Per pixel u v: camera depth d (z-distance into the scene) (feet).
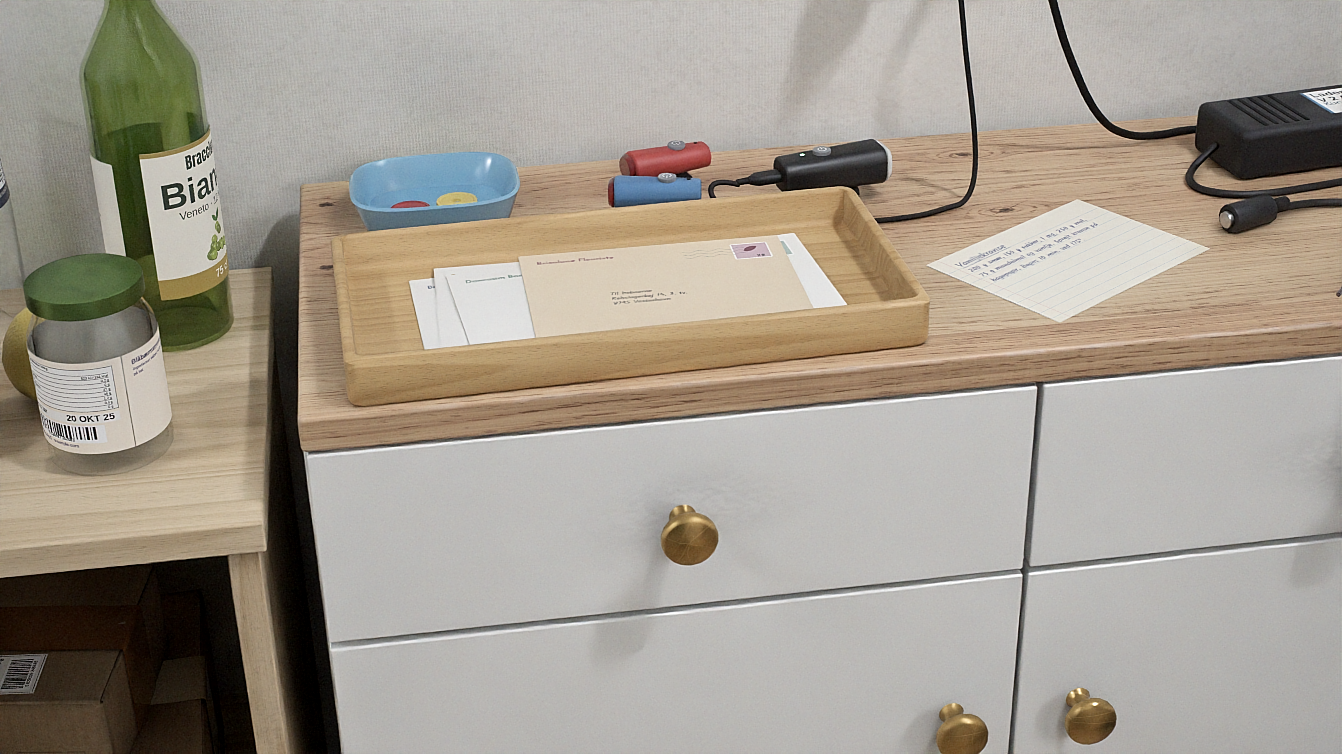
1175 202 4.292
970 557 3.908
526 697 3.895
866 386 3.683
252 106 4.413
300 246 4.172
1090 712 4.024
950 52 4.623
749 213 4.120
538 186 4.423
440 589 3.743
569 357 3.586
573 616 3.823
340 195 4.399
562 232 4.057
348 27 4.364
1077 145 4.583
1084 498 3.885
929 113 4.688
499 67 4.464
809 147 4.597
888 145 4.600
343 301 3.714
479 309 3.812
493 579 3.752
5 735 4.038
